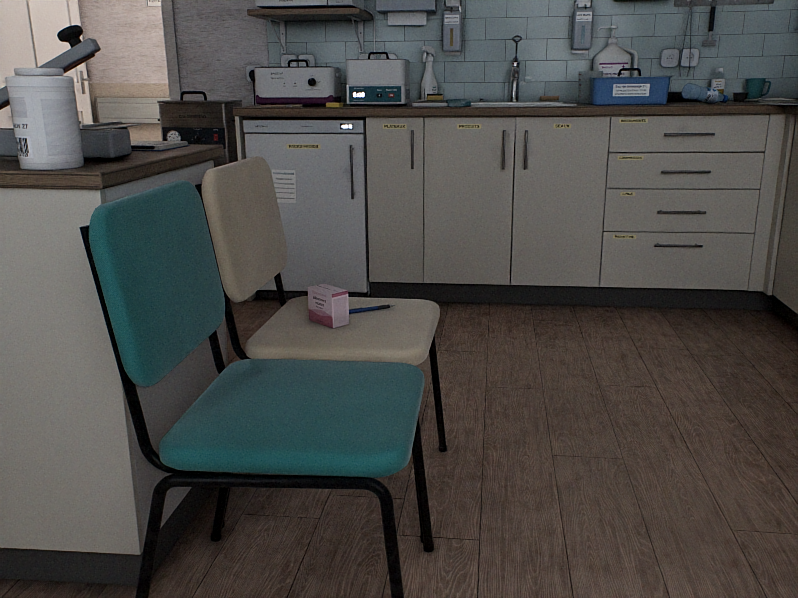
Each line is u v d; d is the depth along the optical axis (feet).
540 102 12.220
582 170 11.159
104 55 18.446
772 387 8.691
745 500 6.376
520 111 10.911
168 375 5.474
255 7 12.924
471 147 11.253
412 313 6.319
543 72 12.632
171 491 5.587
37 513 5.129
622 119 10.906
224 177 5.584
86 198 4.494
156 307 4.176
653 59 12.389
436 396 7.057
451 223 11.591
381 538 5.860
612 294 11.797
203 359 6.124
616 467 6.912
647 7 12.197
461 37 12.634
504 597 5.191
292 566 5.535
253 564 5.563
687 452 7.188
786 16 12.013
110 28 18.258
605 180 11.159
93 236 3.804
